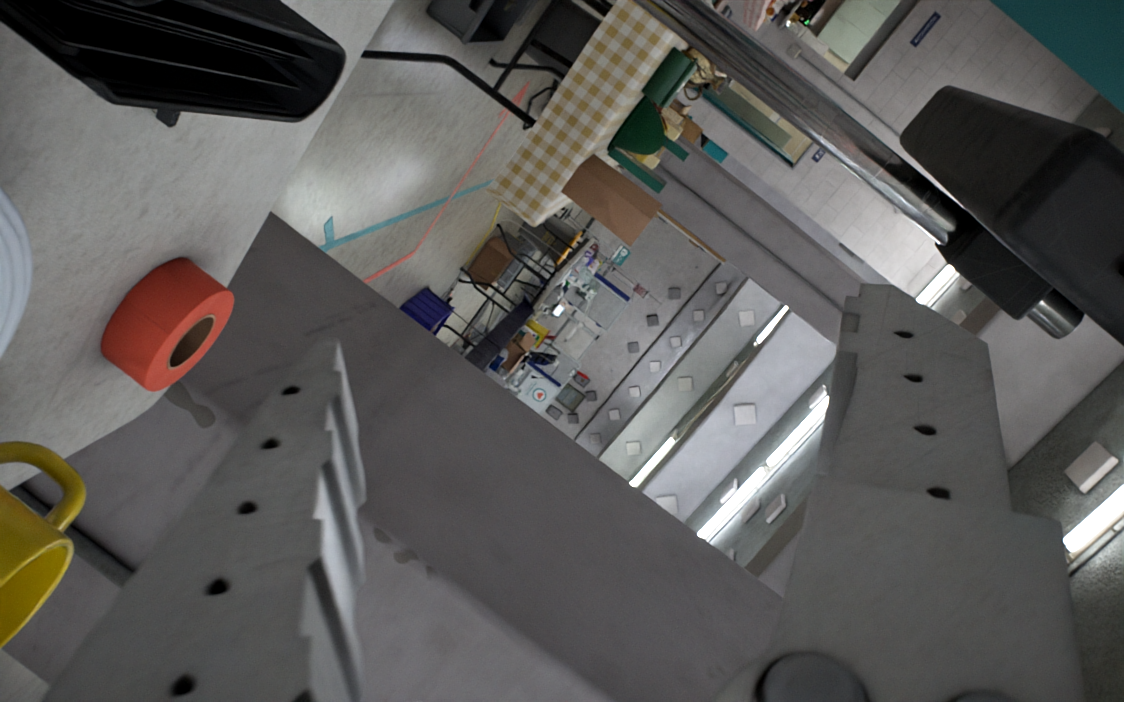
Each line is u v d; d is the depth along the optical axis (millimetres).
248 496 81
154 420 815
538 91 5345
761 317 17276
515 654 824
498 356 6730
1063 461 5713
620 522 1120
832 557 57
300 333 998
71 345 483
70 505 412
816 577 56
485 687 843
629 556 1066
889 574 56
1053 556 57
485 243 7941
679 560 1138
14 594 409
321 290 1110
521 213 2405
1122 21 1373
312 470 84
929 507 61
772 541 7097
